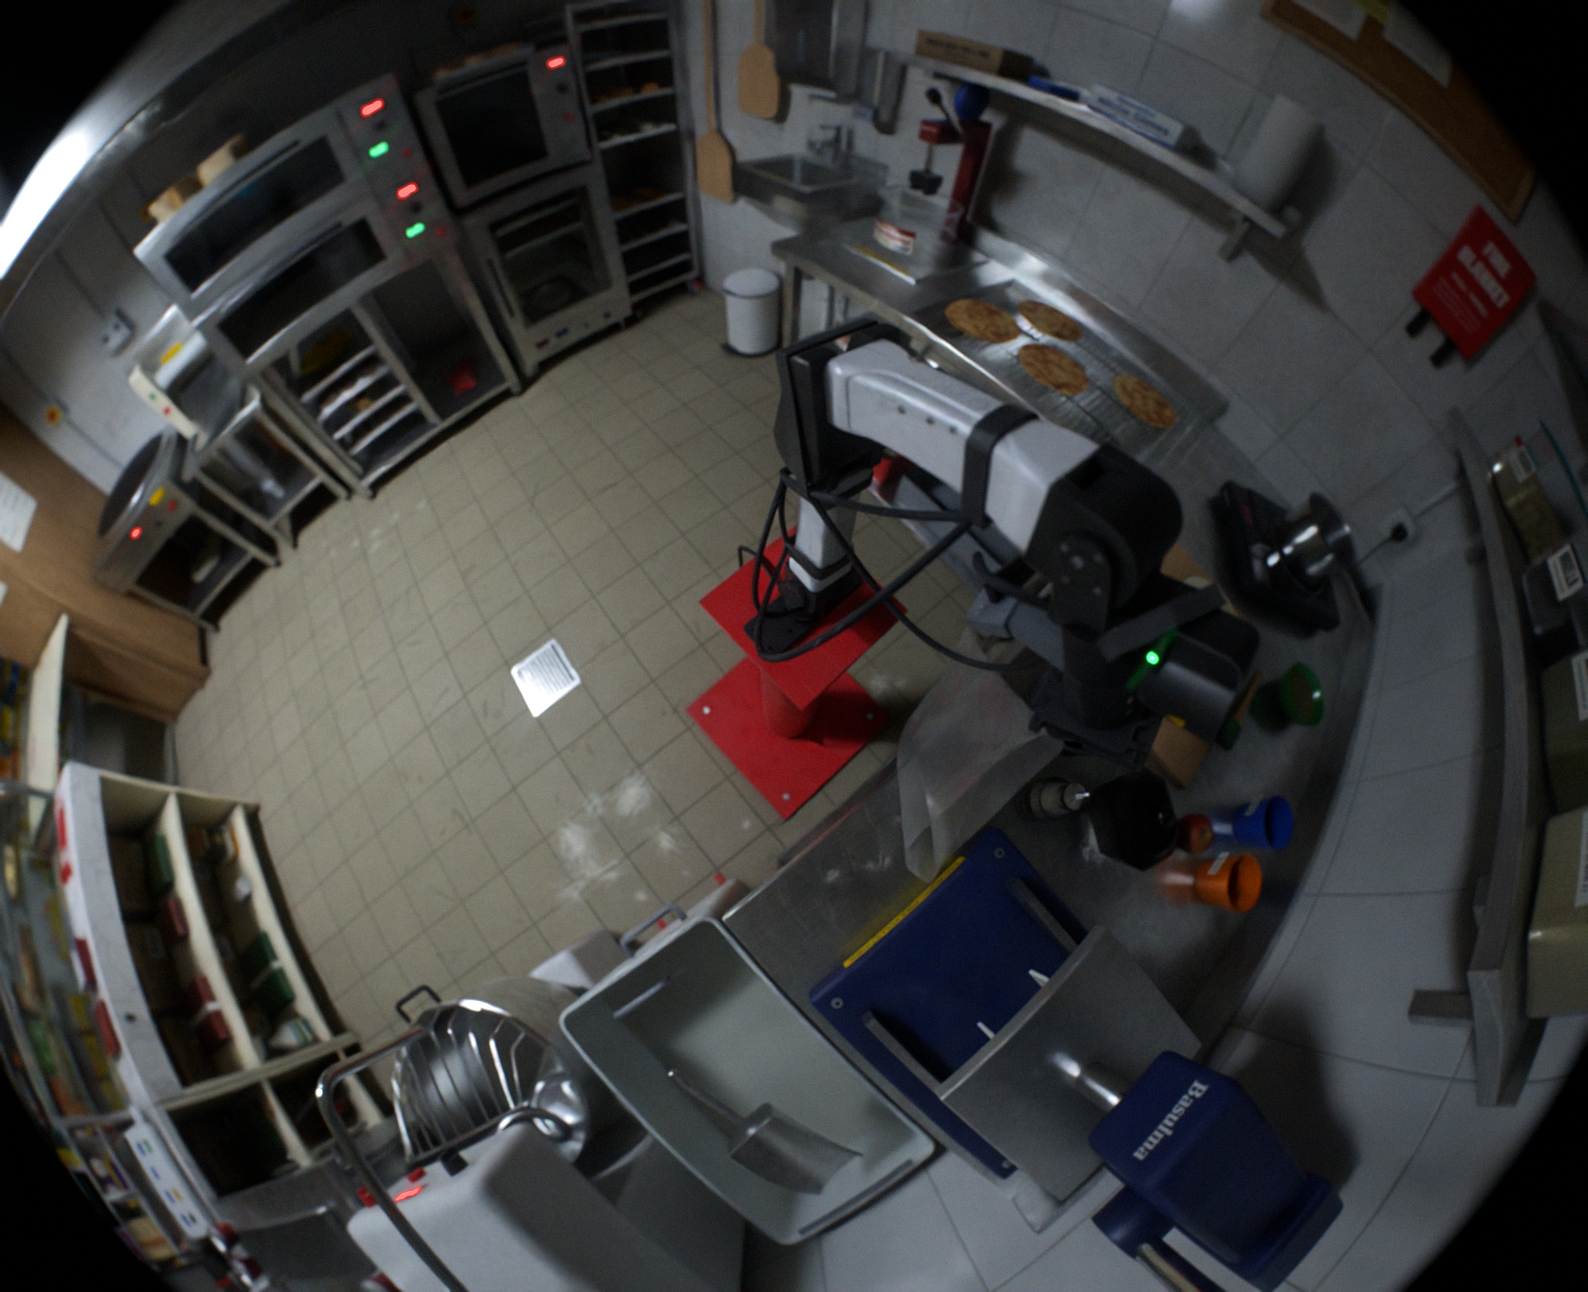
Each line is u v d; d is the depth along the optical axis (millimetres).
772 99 1092
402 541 1720
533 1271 244
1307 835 518
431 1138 540
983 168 916
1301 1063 258
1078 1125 254
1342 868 417
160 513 972
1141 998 294
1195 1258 143
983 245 1097
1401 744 433
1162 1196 120
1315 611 674
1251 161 380
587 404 1990
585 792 1413
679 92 1270
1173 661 214
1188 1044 273
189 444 1064
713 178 1600
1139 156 606
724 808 1416
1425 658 459
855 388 296
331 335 1320
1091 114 502
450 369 1959
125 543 870
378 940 1174
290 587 1633
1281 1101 239
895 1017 470
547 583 1661
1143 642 210
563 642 1583
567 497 1797
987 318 957
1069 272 978
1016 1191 388
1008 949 498
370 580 1652
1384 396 492
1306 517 636
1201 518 793
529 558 1696
